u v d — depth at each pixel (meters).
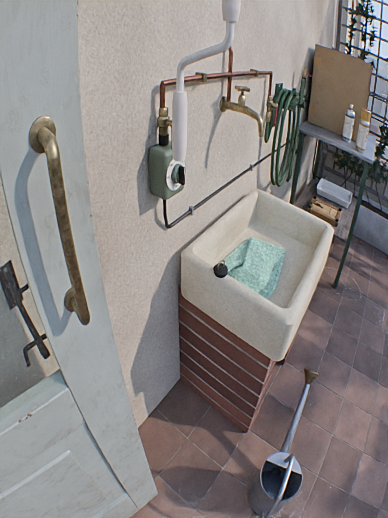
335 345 1.453
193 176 0.901
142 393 1.053
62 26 0.203
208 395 1.191
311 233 1.123
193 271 0.887
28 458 0.354
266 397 1.245
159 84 0.647
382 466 0.895
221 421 1.159
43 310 0.308
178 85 0.418
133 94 0.592
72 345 0.363
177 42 0.640
